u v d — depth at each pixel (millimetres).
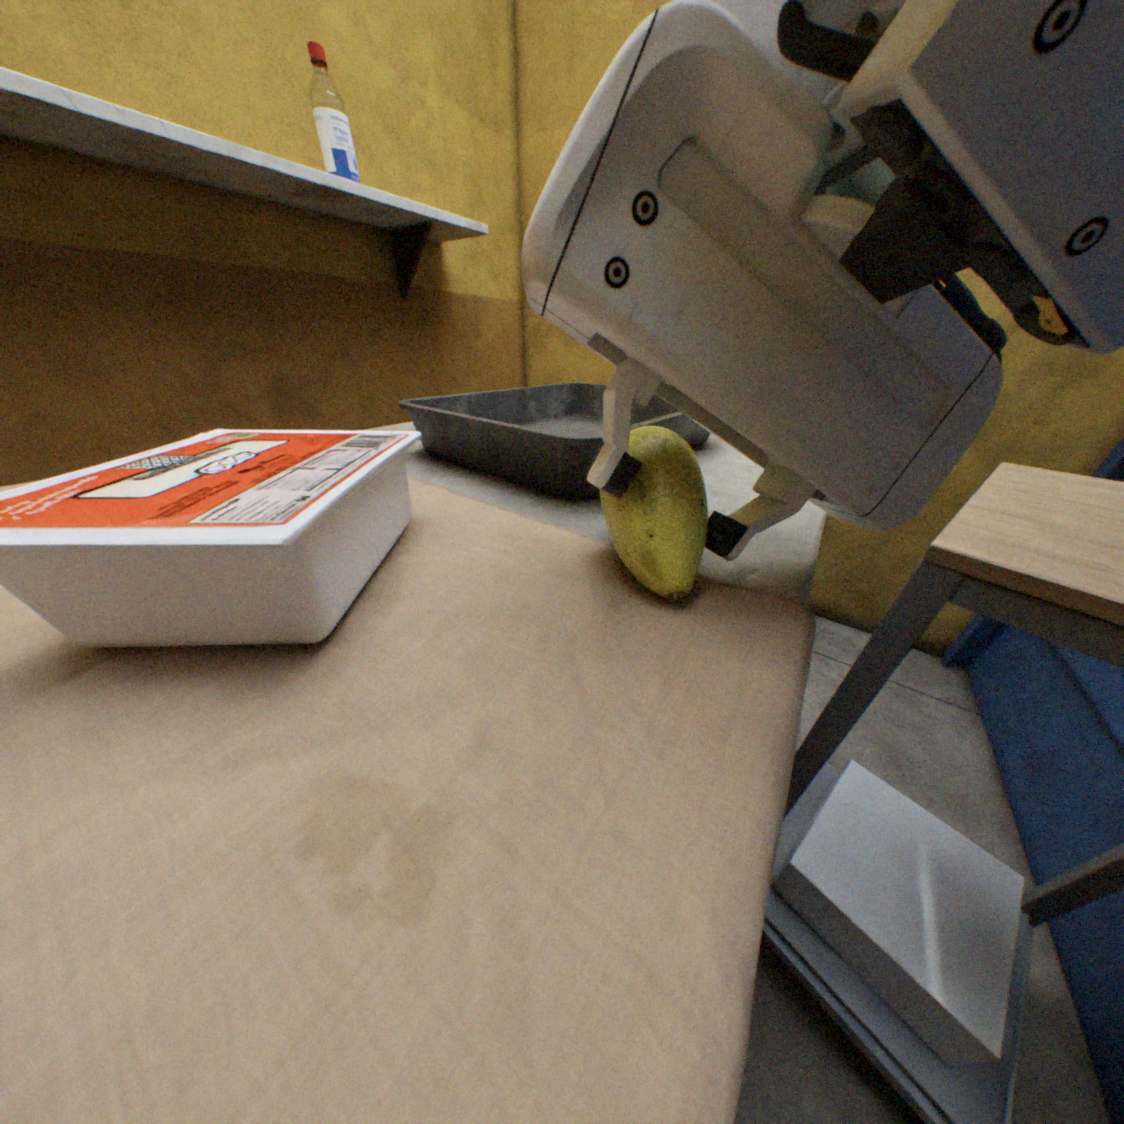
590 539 220
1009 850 822
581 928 73
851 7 101
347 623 151
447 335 1437
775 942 593
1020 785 893
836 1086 556
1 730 109
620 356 151
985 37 62
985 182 73
